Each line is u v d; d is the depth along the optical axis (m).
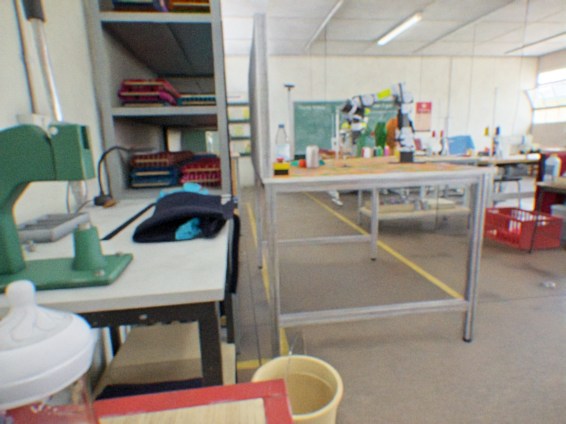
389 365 1.565
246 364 1.603
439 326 1.877
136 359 1.109
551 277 2.476
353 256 3.053
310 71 8.026
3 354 0.188
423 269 2.701
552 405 1.306
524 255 2.947
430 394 1.381
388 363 1.580
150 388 0.972
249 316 2.048
